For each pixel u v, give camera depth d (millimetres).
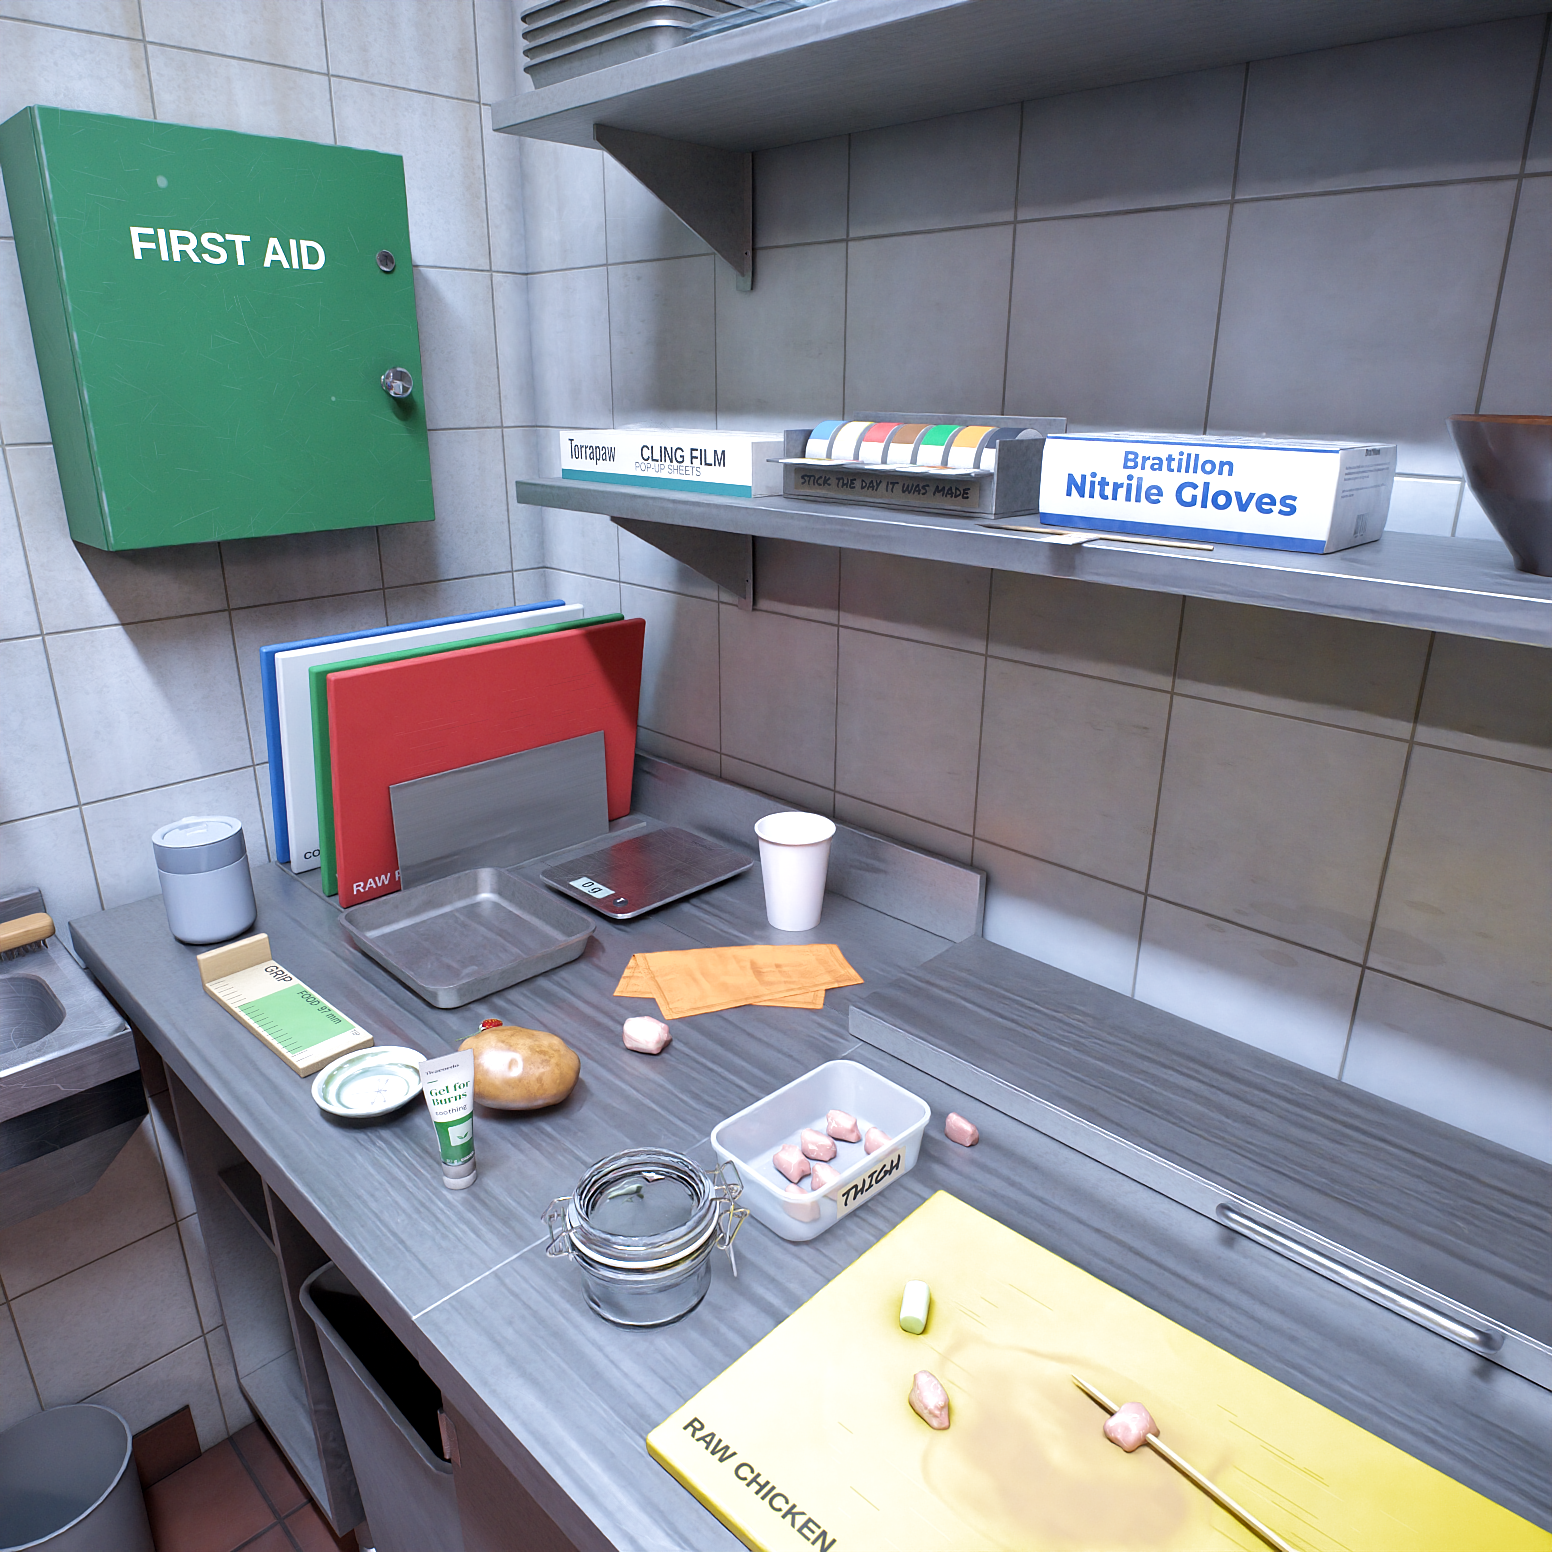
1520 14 689
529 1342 700
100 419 1046
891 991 1052
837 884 1320
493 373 1493
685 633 1438
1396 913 894
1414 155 759
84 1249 1374
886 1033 1002
